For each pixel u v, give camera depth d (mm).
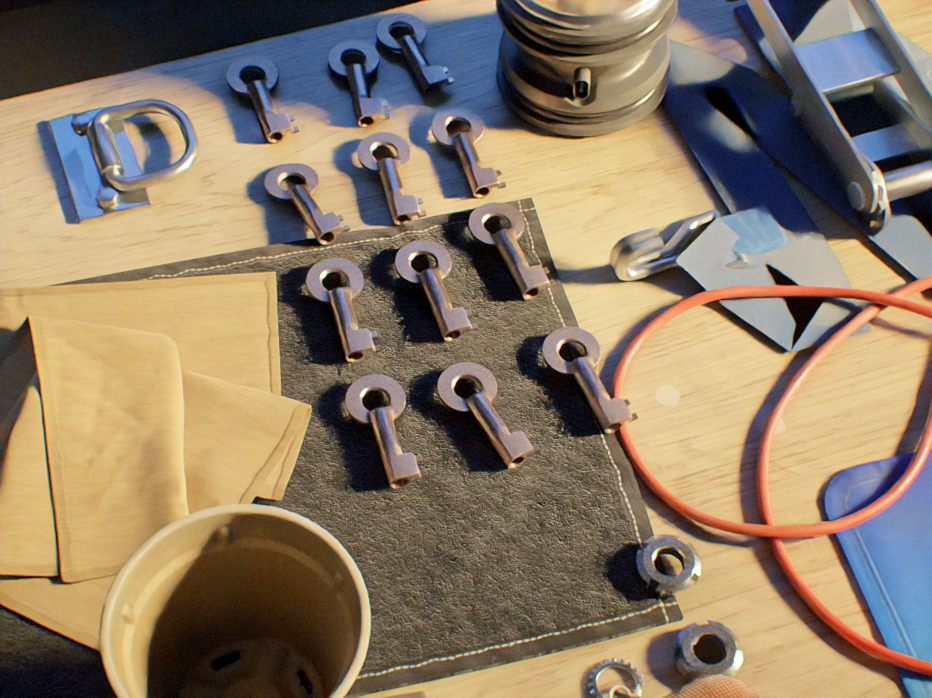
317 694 641
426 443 710
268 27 2096
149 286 754
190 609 620
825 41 817
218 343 736
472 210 787
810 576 681
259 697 636
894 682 655
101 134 795
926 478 708
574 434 714
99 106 824
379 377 721
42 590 664
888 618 669
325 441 709
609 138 821
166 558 593
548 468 704
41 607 659
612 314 757
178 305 748
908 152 801
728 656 651
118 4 2112
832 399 733
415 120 825
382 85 838
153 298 750
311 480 698
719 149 814
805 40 852
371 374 730
